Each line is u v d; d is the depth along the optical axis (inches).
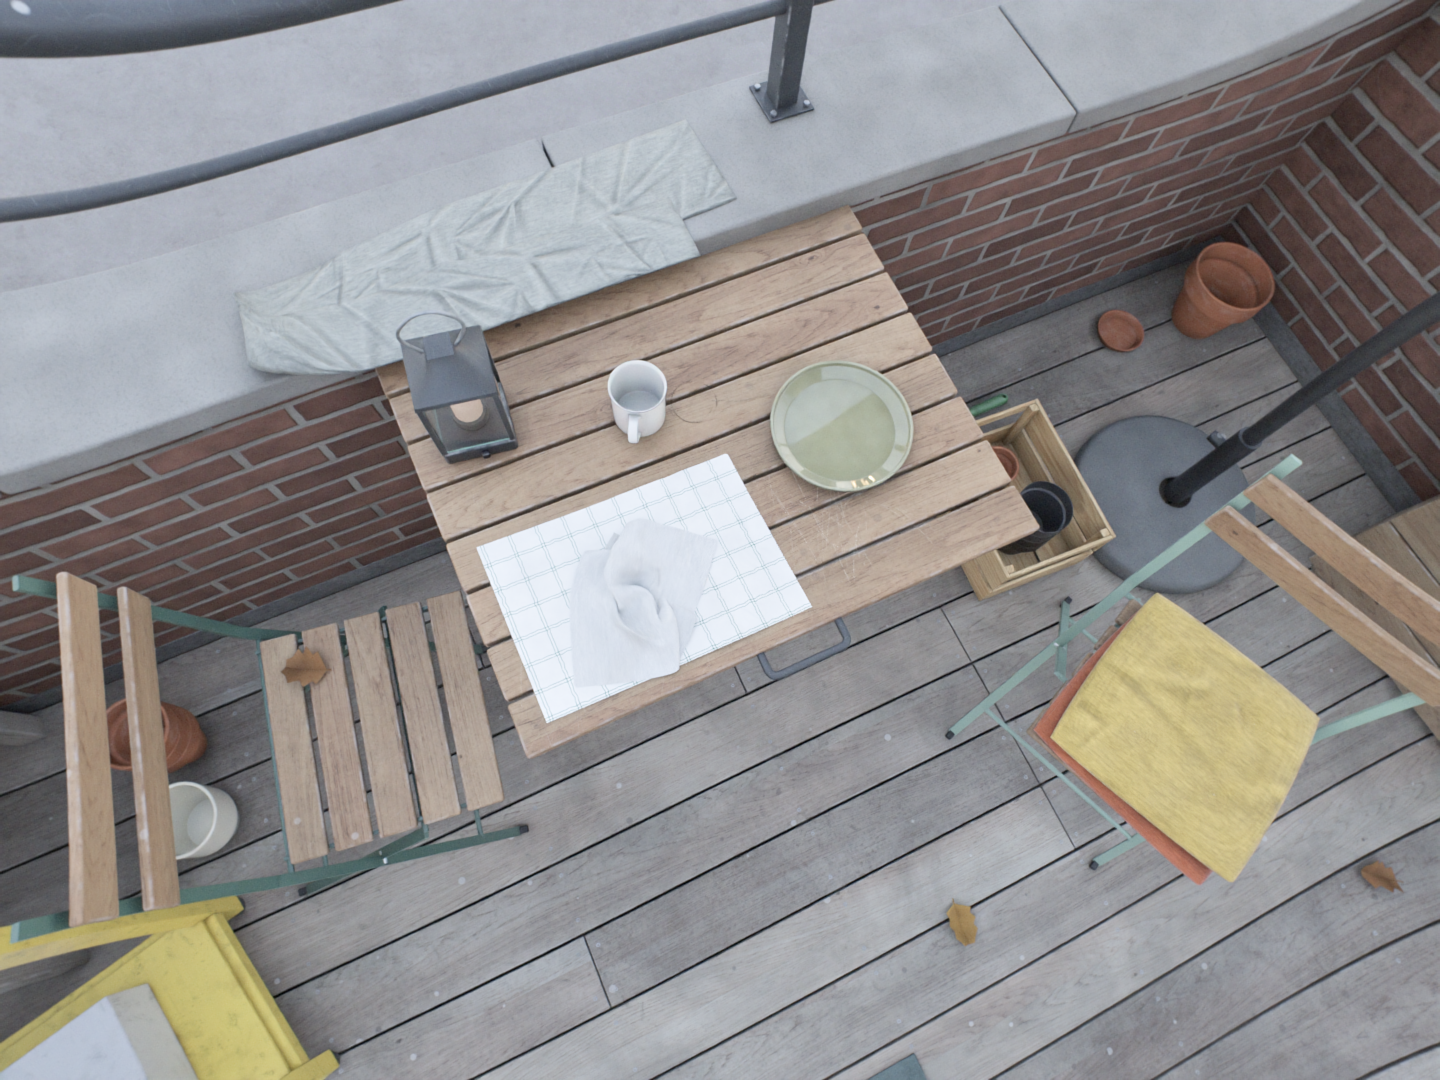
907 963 66.13
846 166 52.11
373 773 50.68
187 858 61.58
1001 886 68.46
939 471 47.62
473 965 64.10
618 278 48.31
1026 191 63.18
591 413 47.30
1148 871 69.57
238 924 63.85
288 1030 57.84
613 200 49.97
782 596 44.57
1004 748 72.05
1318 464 83.25
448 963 64.03
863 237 52.41
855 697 72.59
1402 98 69.98
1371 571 45.45
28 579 39.46
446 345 39.10
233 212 84.39
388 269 47.46
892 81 54.66
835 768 70.56
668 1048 63.17
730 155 51.78
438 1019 62.75
